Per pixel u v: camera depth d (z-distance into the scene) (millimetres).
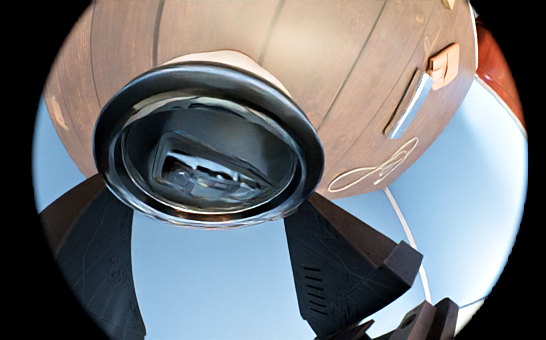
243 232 312
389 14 62
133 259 142
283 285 244
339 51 108
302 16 77
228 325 136
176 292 148
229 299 186
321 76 131
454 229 231
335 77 134
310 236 58
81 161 76
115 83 59
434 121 260
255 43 92
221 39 81
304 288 52
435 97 177
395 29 77
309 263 54
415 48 93
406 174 549
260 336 131
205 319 129
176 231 246
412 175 514
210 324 124
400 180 581
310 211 62
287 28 86
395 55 109
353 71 129
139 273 129
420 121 240
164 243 212
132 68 62
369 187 523
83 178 92
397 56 109
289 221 76
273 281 246
